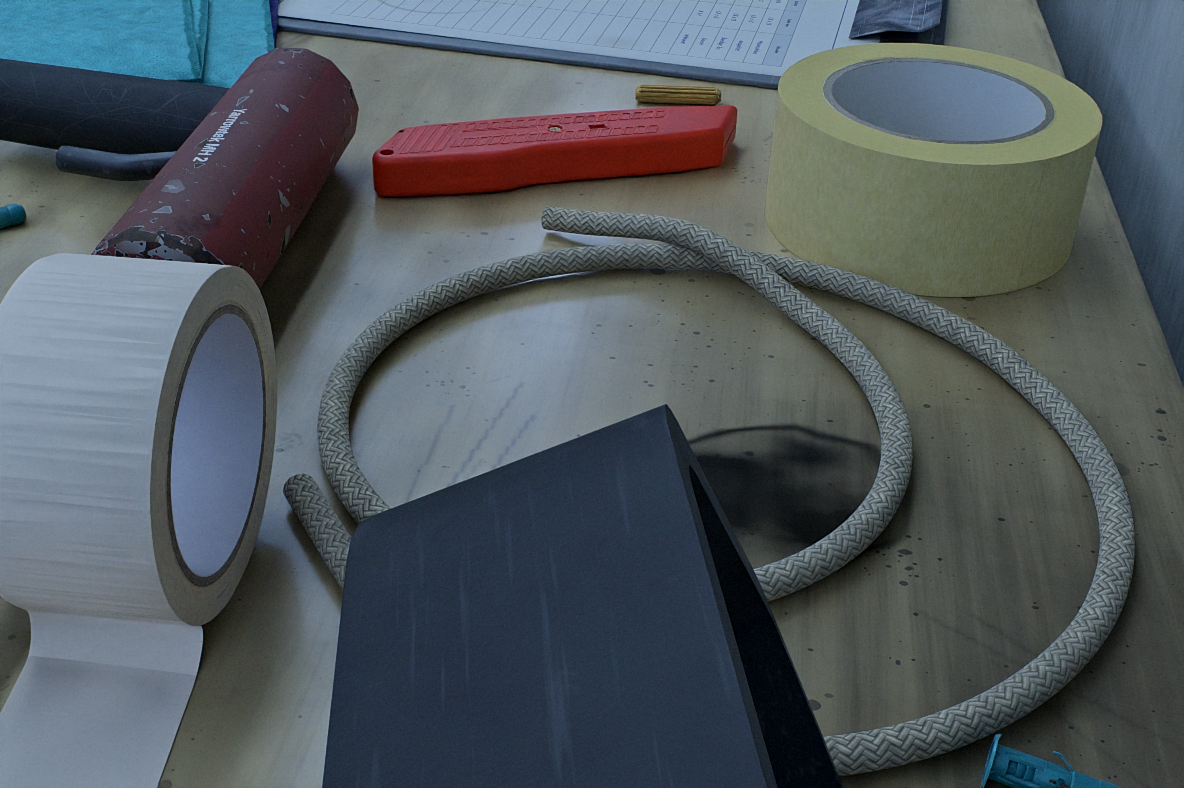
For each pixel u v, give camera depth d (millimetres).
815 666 344
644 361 457
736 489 401
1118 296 502
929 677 342
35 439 299
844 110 505
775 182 526
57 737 318
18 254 504
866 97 553
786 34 709
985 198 477
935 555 380
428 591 115
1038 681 329
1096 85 795
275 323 470
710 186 567
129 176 510
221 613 353
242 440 371
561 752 93
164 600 314
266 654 342
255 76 523
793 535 385
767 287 480
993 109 547
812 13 737
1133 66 719
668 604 102
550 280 499
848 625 357
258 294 357
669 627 100
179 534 360
